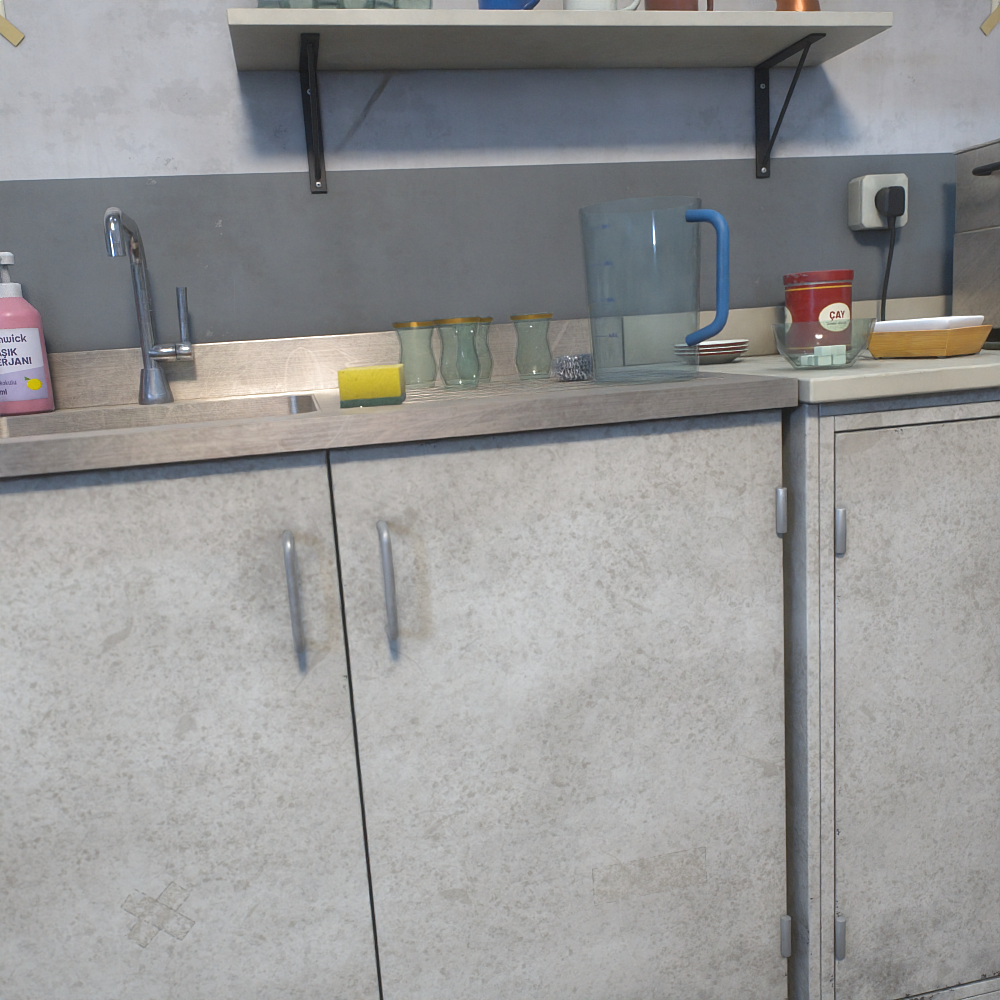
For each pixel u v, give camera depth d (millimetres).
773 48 1394
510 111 1422
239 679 934
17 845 913
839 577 1044
